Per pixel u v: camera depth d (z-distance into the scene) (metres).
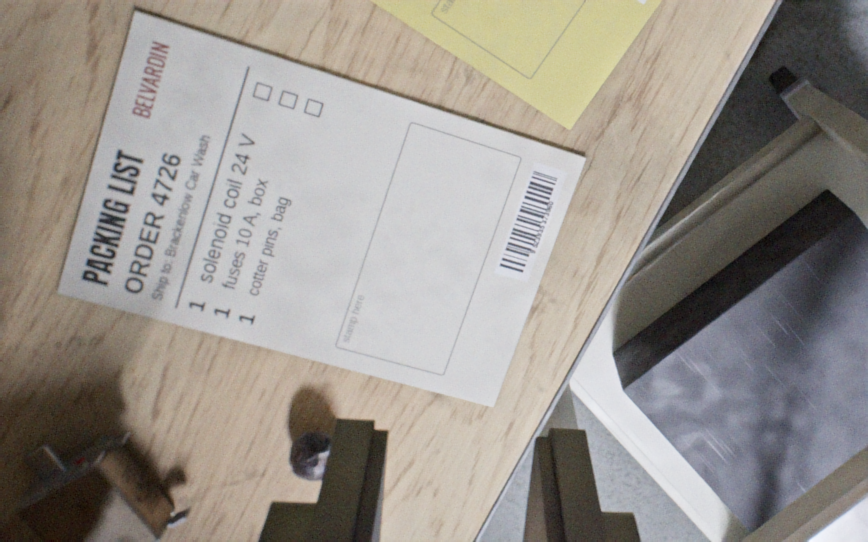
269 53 0.524
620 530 0.158
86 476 0.534
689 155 0.574
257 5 0.517
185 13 0.513
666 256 1.288
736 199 1.283
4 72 0.507
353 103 0.534
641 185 0.572
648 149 0.568
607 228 0.575
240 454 0.575
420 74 0.538
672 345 1.222
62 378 0.548
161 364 0.555
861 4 1.474
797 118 1.423
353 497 0.141
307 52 0.527
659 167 0.571
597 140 0.562
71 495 0.535
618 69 0.554
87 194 0.525
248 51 0.520
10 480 0.558
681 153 0.571
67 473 0.539
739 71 0.566
